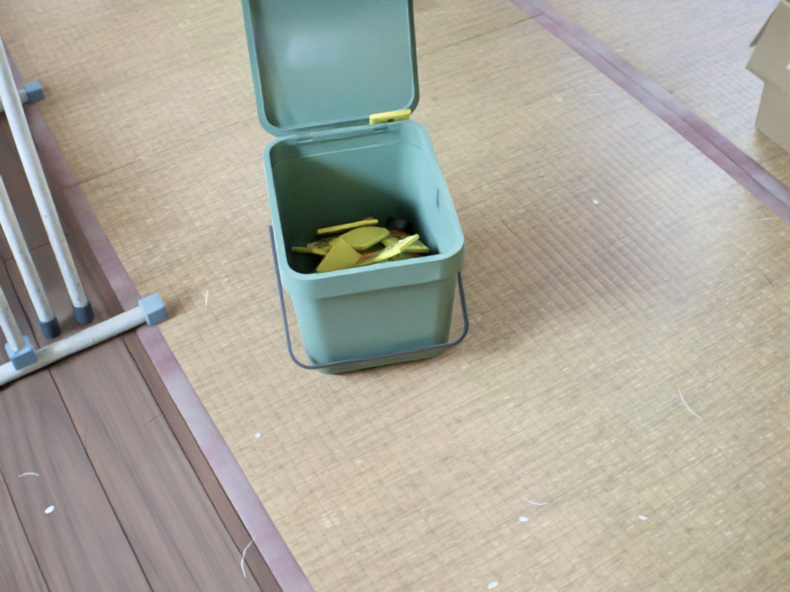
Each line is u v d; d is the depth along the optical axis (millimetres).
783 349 1243
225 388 1232
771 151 1505
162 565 1070
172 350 1275
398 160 1305
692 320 1281
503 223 1412
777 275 1329
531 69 1657
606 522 1091
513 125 1557
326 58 1211
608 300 1310
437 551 1075
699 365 1232
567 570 1054
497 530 1090
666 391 1208
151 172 1511
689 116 1562
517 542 1079
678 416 1183
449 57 1686
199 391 1230
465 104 1596
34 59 1740
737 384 1210
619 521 1091
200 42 1745
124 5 1848
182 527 1102
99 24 1807
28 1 1885
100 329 1271
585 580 1045
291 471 1150
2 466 1160
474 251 1377
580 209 1426
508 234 1397
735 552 1057
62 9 1854
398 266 1095
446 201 1161
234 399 1221
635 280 1331
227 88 1647
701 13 1772
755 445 1149
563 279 1337
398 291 1132
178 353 1272
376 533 1093
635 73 1642
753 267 1340
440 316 1182
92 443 1181
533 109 1583
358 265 1238
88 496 1131
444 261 1103
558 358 1249
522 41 1714
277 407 1211
